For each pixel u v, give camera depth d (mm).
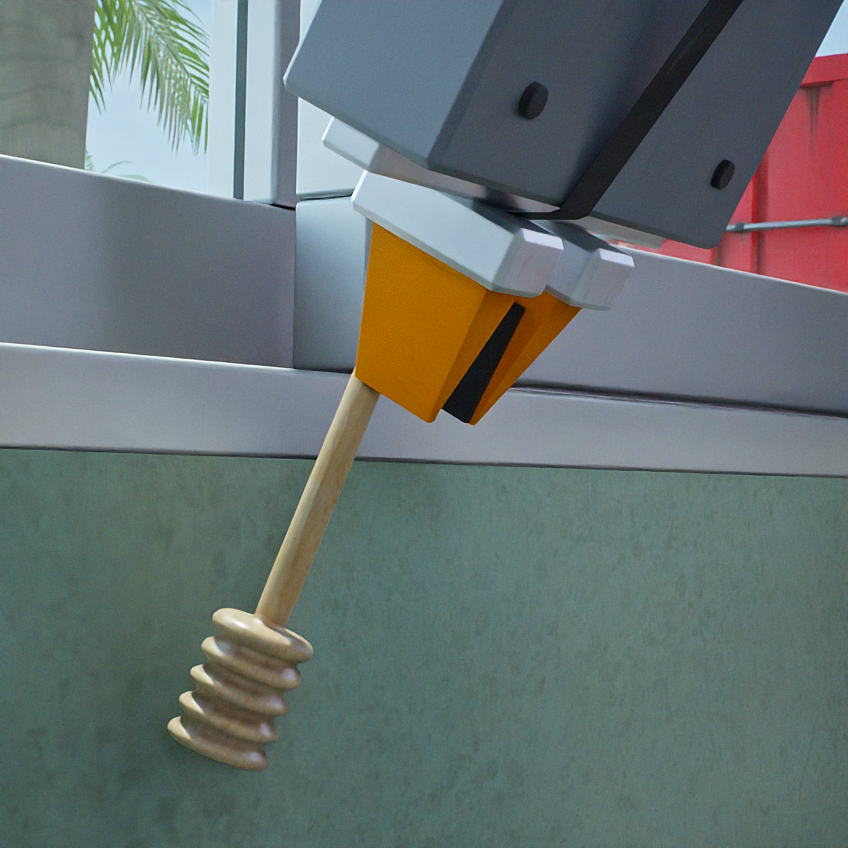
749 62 389
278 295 545
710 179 403
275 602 383
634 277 625
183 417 452
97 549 390
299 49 324
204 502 414
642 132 358
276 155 545
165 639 405
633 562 551
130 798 397
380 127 317
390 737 464
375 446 508
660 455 622
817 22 406
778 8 387
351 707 453
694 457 639
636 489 552
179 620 408
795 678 630
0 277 467
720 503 591
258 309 539
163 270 510
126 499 396
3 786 371
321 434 491
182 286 516
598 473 536
